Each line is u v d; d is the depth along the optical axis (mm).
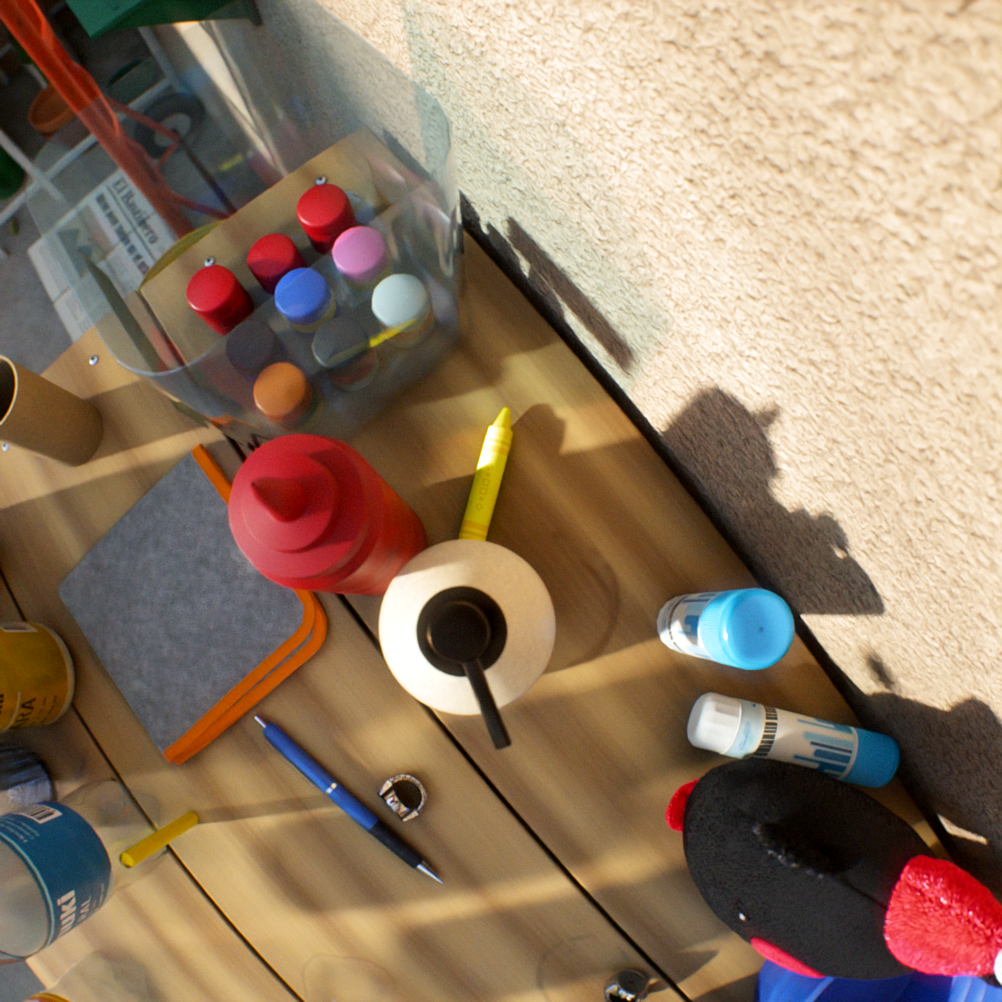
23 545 398
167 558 390
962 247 136
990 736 263
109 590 386
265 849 375
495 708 223
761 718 360
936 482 205
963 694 268
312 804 380
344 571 246
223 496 395
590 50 205
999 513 183
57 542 399
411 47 313
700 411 343
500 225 401
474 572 267
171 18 424
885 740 362
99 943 361
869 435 226
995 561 197
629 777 384
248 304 406
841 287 189
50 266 1219
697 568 401
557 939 369
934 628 262
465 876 375
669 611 365
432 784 383
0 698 298
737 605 269
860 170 149
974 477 185
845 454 248
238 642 384
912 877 202
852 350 204
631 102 210
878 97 127
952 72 104
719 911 279
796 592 384
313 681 390
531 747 386
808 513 308
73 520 401
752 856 247
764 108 162
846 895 210
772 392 268
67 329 1200
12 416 314
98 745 385
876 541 266
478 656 228
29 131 1389
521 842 378
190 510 394
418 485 406
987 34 90
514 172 330
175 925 365
